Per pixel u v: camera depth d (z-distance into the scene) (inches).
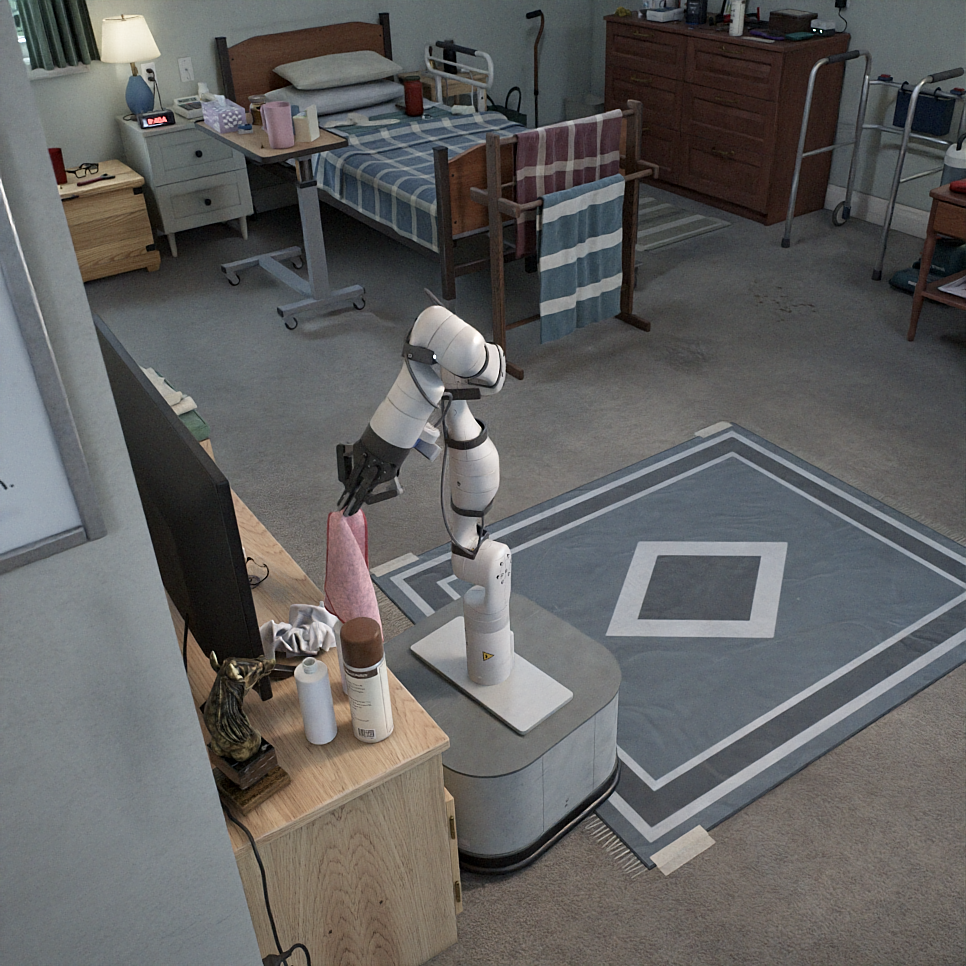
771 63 191.43
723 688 99.54
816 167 207.29
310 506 129.42
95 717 40.38
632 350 162.38
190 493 60.71
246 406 152.33
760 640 104.97
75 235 189.17
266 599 79.15
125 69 200.24
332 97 202.93
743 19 197.24
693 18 209.90
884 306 172.13
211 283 193.80
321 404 151.85
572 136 147.23
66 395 34.11
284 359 165.08
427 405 59.23
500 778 77.30
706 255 194.84
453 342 57.17
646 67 218.76
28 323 31.91
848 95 201.23
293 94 204.14
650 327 167.41
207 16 204.38
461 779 77.86
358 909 69.84
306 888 65.80
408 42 230.38
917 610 107.77
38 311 31.94
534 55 240.17
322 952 69.69
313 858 64.90
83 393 34.41
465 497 74.71
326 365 162.61
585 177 152.35
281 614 77.57
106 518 36.89
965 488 126.51
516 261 196.48
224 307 183.90
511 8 240.97
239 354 167.36
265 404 152.60
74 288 32.74
